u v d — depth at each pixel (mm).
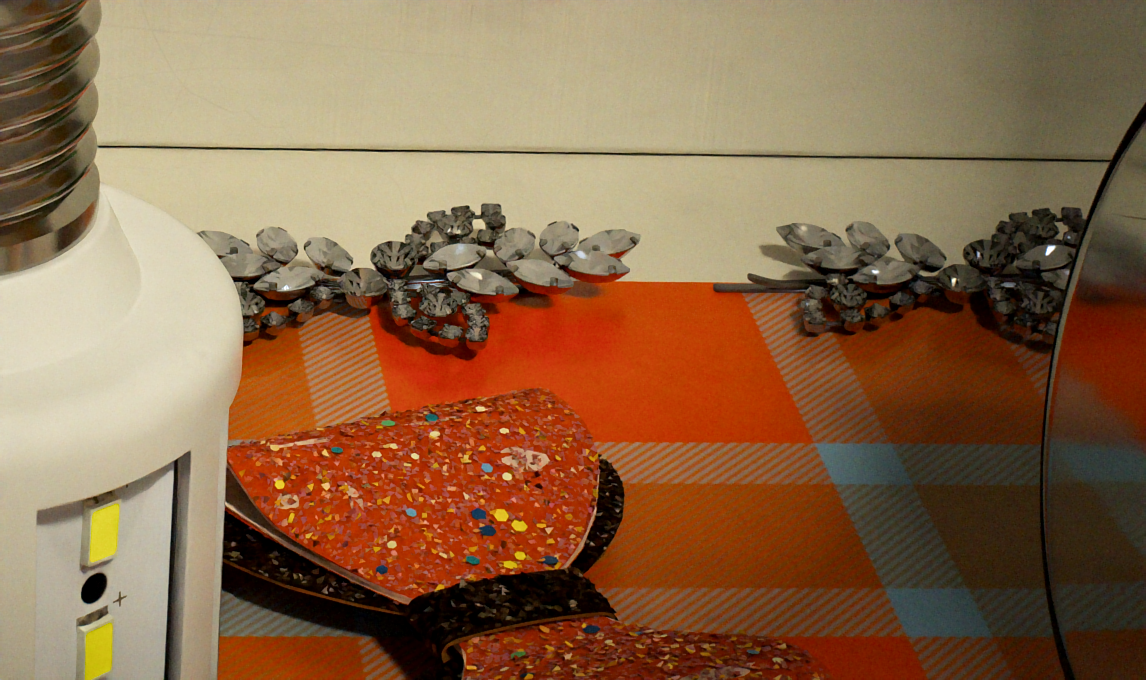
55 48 226
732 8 450
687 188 450
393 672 331
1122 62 458
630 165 456
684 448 378
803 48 454
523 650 320
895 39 454
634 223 438
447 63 450
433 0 446
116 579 234
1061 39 456
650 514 363
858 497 369
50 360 229
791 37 453
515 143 456
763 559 355
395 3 446
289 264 421
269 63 448
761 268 427
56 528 228
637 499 366
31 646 227
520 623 324
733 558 355
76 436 223
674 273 424
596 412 385
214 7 444
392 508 340
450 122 454
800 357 401
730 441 380
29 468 221
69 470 223
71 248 233
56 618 231
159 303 239
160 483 234
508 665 317
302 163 451
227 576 346
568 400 387
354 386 388
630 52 452
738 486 370
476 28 448
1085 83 459
